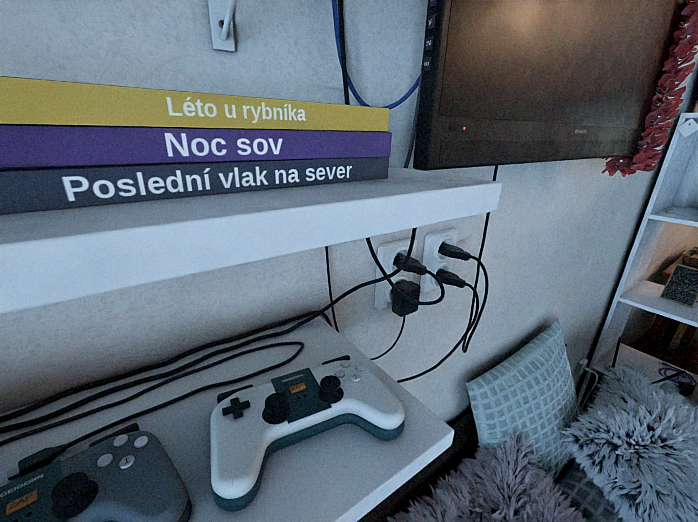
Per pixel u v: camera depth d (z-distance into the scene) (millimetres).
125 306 330
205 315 383
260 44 328
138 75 280
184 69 298
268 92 346
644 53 587
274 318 442
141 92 125
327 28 362
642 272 1565
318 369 319
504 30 354
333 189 169
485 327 831
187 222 107
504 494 729
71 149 120
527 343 1047
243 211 121
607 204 1080
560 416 876
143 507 200
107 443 240
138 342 348
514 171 680
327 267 451
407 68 441
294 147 166
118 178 125
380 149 195
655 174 1300
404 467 256
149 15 272
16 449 263
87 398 307
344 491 238
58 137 117
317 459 261
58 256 90
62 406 304
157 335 358
